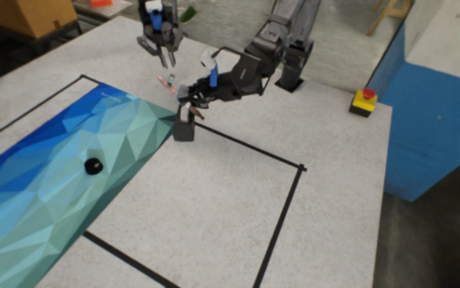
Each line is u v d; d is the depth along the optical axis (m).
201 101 0.625
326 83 2.500
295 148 0.771
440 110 1.230
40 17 1.873
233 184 0.675
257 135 0.794
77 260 0.532
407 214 1.650
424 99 1.227
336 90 0.972
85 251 0.544
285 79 0.926
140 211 0.609
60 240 0.554
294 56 0.854
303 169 0.723
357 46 3.020
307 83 0.986
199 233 0.586
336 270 0.557
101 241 0.559
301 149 0.771
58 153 0.696
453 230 1.602
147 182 0.660
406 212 1.658
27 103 0.808
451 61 1.076
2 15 1.877
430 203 1.715
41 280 0.504
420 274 1.418
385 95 1.294
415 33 1.150
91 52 1.011
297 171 0.717
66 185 0.637
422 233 1.574
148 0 0.619
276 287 0.527
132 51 1.037
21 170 0.655
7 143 0.705
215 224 0.603
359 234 0.613
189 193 0.649
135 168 0.684
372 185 0.706
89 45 1.042
